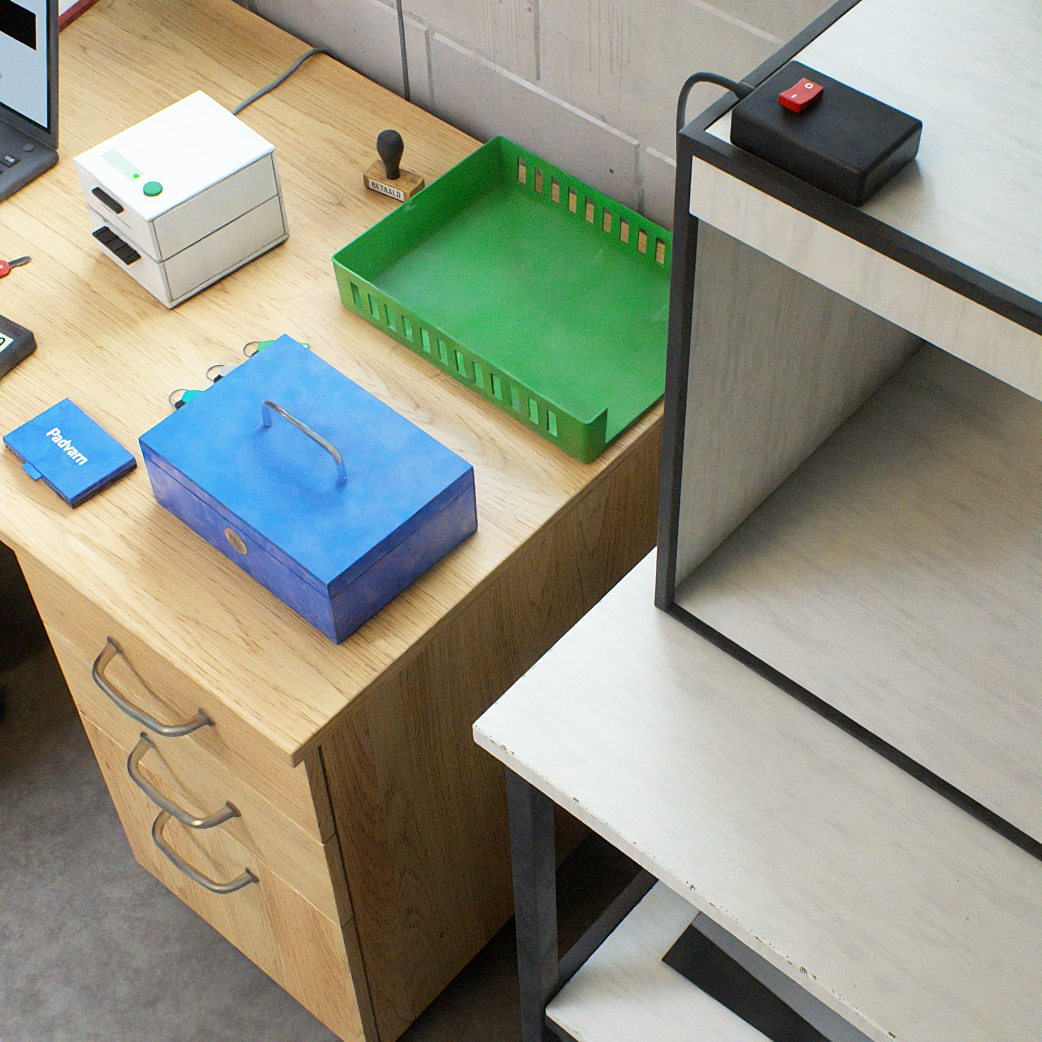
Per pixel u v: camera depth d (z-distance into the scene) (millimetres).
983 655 1498
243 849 1902
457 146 2033
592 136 2062
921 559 1561
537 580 1772
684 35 1864
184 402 1790
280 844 1799
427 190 1894
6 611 2555
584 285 1885
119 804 2148
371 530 1576
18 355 1826
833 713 1464
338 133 2050
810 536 1579
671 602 1536
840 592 1541
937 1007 1316
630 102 1983
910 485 1613
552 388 1795
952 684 1480
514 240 1930
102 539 1691
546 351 1827
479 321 1855
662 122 1968
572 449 1730
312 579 1554
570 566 1816
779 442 1558
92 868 2301
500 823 2026
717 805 1421
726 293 1318
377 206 1973
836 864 1388
